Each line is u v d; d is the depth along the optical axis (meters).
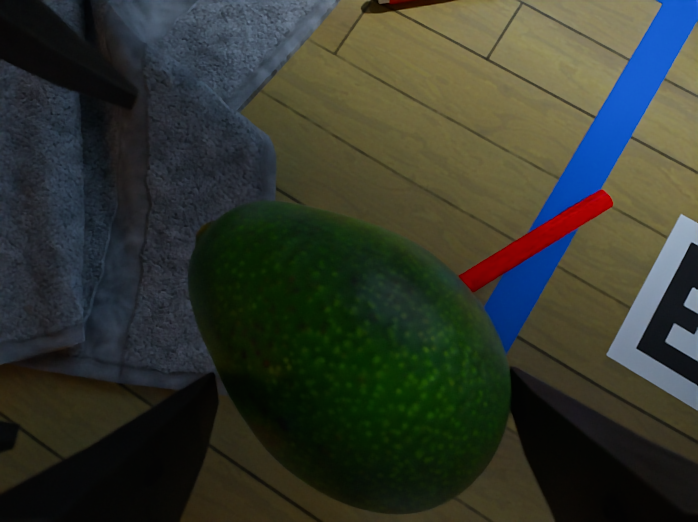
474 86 0.230
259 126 0.227
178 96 0.198
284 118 0.228
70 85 0.098
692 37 0.233
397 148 0.224
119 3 0.211
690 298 0.209
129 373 0.202
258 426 0.103
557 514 0.098
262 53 0.230
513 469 0.197
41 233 0.200
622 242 0.214
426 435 0.091
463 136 0.225
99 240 0.212
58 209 0.200
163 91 0.196
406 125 0.226
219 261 0.113
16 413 0.203
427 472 0.094
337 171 0.222
